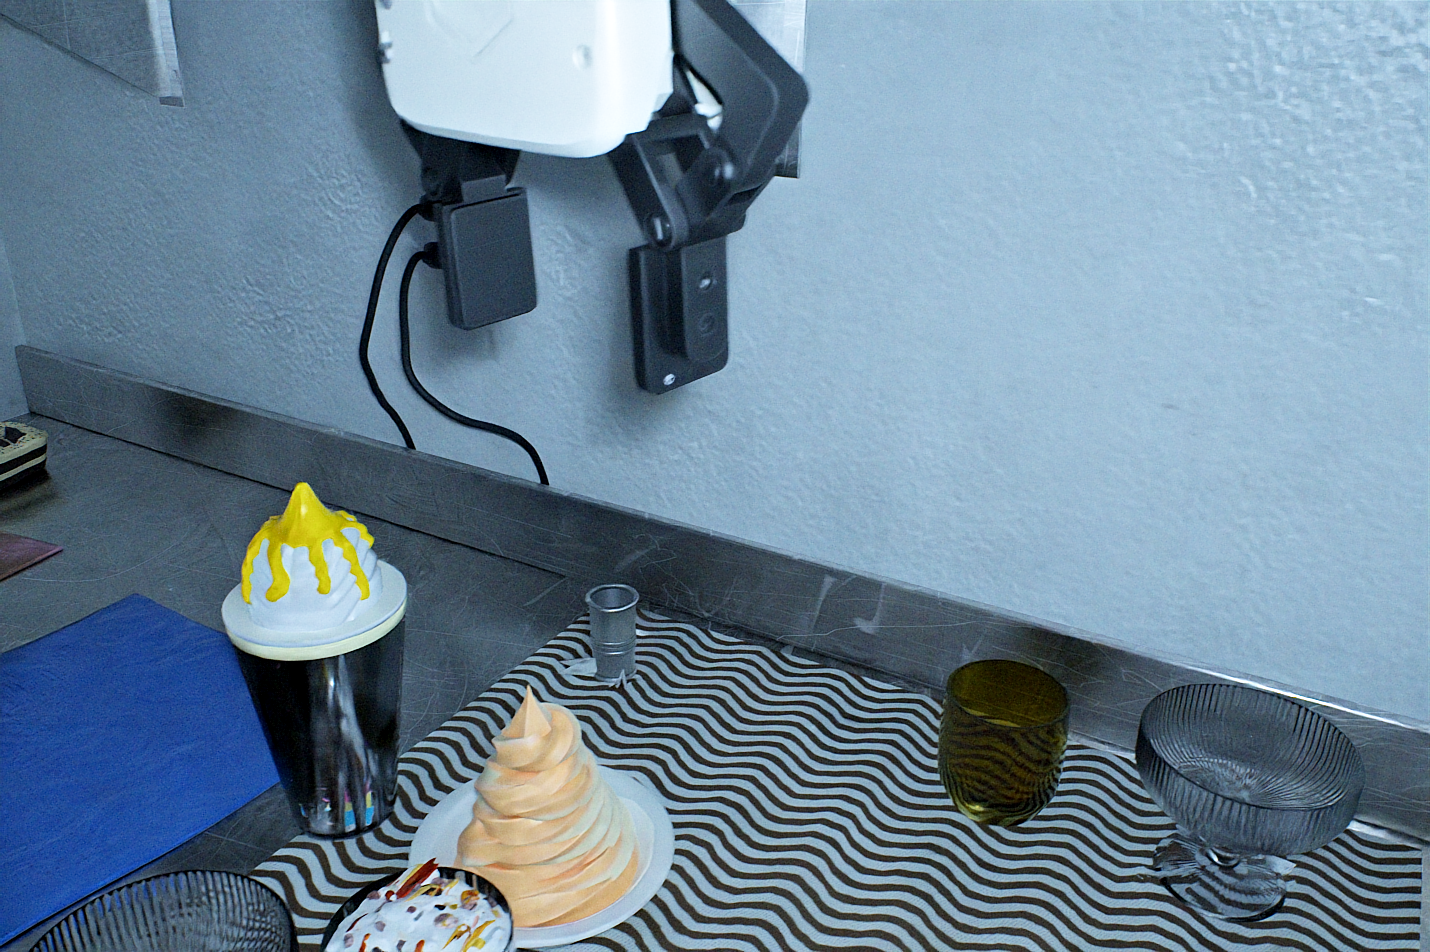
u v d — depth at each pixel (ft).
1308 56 2.244
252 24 3.519
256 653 2.204
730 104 0.924
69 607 3.282
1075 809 2.579
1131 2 2.358
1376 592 2.524
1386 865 2.436
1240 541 2.627
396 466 3.664
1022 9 2.462
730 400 3.157
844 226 2.824
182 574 3.457
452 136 1.082
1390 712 2.477
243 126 3.686
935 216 2.707
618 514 3.289
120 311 4.324
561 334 3.359
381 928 1.809
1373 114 2.225
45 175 4.259
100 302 4.364
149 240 4.102
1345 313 2.366
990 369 2.771
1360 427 2.426
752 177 0.954
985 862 2.427
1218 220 2.420
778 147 0.943
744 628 3.211
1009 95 2.534
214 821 2.496
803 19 2.683
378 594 2.318
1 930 2.215
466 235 1.202
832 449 3.057
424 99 1.076
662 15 0.926
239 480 4.046
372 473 3.730
